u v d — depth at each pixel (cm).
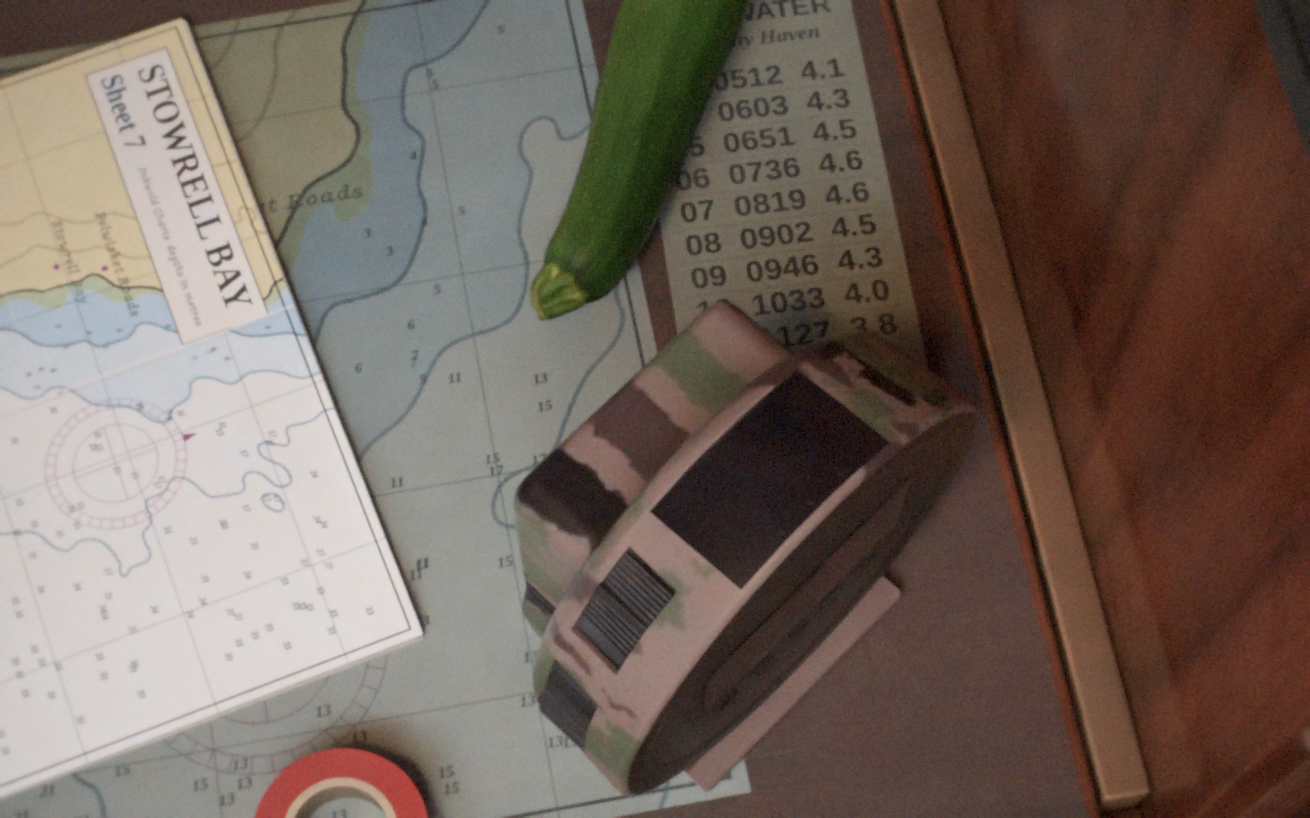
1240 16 56.6
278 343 84.1
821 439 63.4
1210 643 68.0
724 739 77.5
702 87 85.3
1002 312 85.2
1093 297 75.0
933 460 70.2
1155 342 68.7
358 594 80.0
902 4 91.0
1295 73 34.1
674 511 63.1
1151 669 75.2
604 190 83.0
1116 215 70.7
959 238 86.7
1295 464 57.9
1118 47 67.5
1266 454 60.1
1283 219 55.9
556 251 82.6
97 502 81.6
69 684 78.7
